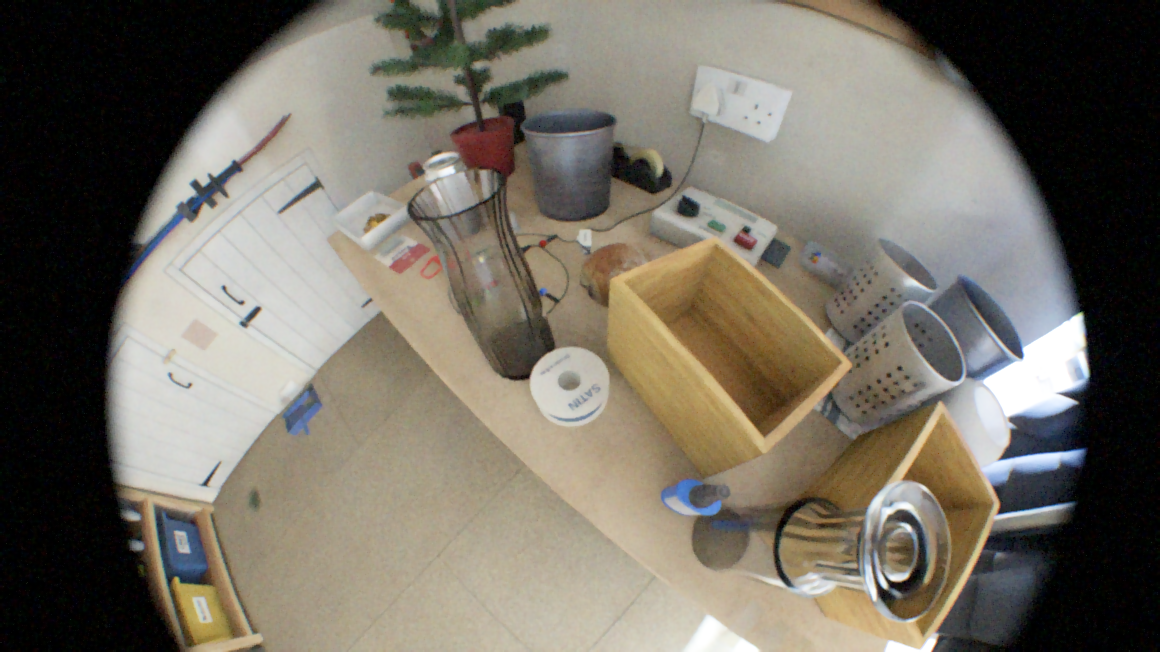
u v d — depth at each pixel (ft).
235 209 1.734
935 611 0.388
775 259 1.249
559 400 0.926
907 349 0.641
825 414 0.988
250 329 2.625
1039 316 0.596
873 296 0.903
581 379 0.956
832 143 0.937
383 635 2.463
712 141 1.342
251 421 3.190
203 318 1.982
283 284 2.746
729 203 1.329
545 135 1.005
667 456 0.948
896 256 0.914
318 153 2.130
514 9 1.116
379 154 2.725
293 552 2.755
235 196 1.653
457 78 1.316
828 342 0.677
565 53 1.304
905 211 0.905
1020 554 0.507
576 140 1.034
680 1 0.754
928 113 0.536
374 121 2.365
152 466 1.798
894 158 0.780
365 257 1.414
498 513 3.134
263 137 1.520
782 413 0.727
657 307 0.973
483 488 3.246
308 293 3.130
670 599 2.750
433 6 1.235
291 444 3.395
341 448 3.399
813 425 0.985
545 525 3.089
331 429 3.511
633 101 1.399
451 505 3.155
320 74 1.507
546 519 3.116
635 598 2.766
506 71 1.628
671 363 0.712
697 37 0.885
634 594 2.783
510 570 2.879
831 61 0.647
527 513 3.140
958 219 0.724
